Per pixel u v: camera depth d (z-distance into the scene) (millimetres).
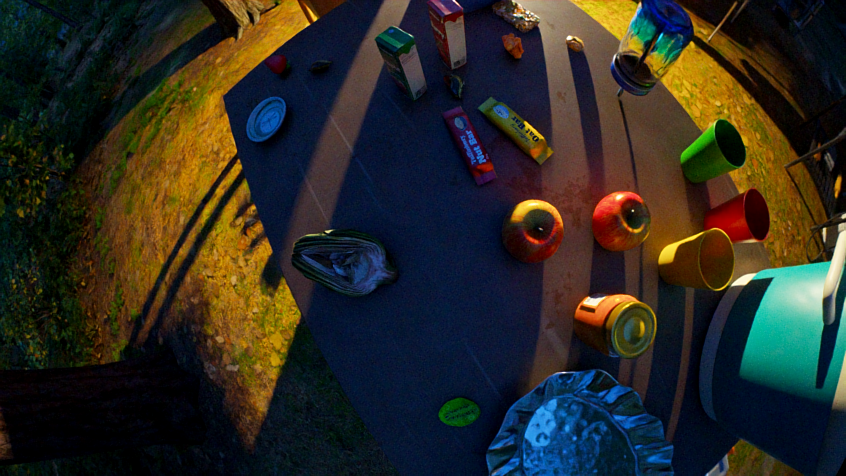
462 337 355
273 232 449
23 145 1318
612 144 349
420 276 382
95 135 2594
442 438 333
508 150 385
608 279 322
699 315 270
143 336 1645
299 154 464
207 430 1359
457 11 312
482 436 321
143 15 3647
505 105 377
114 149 2364
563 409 302
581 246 339
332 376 1245
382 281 375
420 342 366
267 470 1222
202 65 2038
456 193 391
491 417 325
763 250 241
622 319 224
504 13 415
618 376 292
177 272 1616
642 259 313
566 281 337
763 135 840
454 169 398
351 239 348
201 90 1933
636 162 336
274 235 447
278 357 1324
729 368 184
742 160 207
